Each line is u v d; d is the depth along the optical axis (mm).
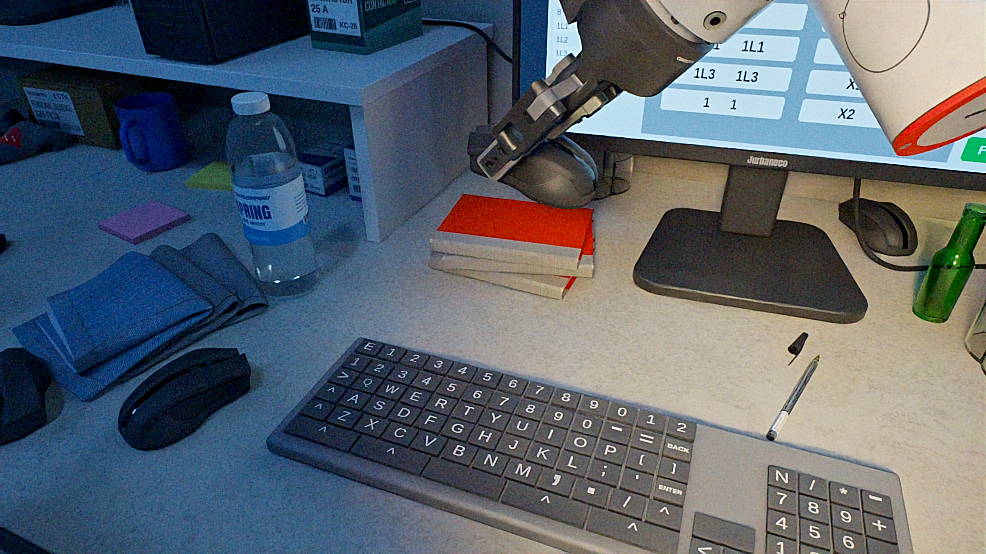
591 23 372
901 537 398
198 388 496
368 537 420
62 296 650
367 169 700
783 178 681
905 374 550
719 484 433
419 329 609
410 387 512
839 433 494
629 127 658
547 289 644
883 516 409
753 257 690
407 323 617
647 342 590
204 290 631
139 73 745
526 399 504
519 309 635
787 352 576
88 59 767
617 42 363
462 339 596
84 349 564
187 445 488
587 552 397
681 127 642
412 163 781
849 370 555
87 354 529
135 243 749
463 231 673
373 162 699
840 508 413
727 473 441
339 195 861
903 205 805
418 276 688
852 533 397
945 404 519
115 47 787
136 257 670
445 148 856
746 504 419
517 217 699
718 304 638
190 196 862
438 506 431
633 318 621
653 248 708
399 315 628
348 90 639
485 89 938
